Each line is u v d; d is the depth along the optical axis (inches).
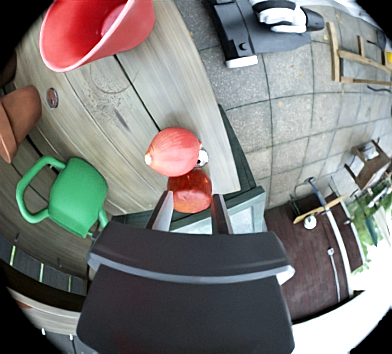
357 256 37.62
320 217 64.36
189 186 8.72
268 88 31.22
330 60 17.99
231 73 28.57
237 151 19.25
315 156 51.74
